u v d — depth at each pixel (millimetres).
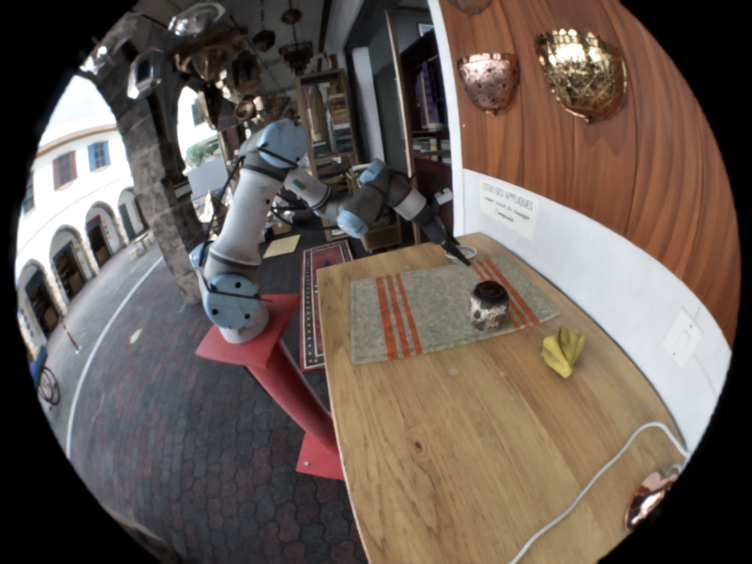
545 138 347
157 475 585
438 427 264
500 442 225
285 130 283
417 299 482
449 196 483
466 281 507
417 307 463
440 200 489
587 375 257
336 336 431
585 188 298
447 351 369
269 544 458
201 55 1054
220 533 424
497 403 273
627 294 261
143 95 759
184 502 510
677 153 79
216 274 296
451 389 309
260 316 477
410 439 256
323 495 740
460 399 293
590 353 286
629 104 130
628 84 107
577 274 389
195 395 1207
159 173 1438
